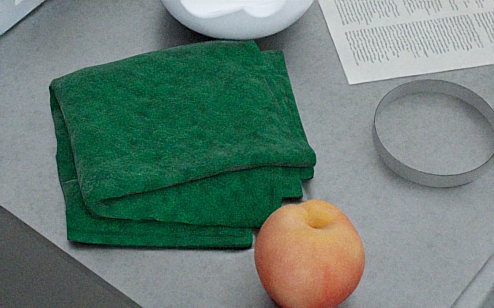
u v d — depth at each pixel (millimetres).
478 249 994
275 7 1086
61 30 1158
